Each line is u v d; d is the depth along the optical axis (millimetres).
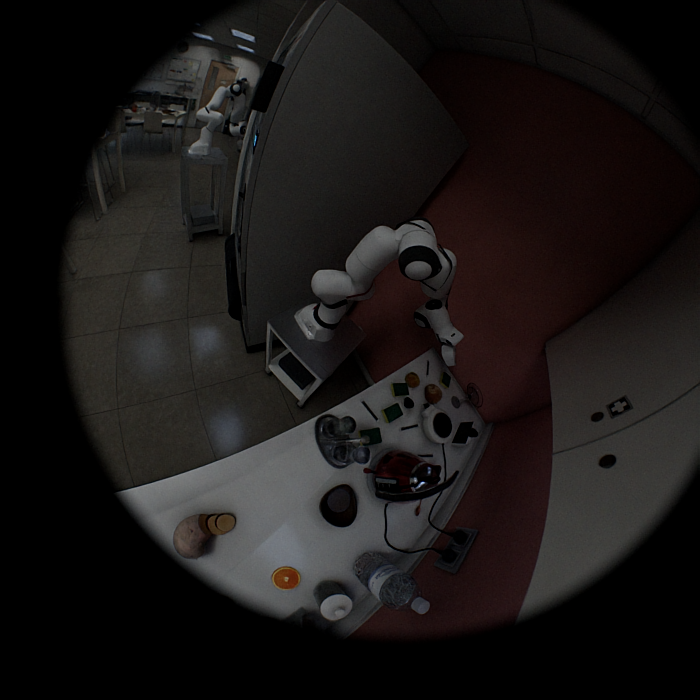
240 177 891
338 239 822
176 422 549
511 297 783
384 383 751
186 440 535
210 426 688
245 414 882
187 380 735
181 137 1733
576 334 500
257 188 424
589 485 103
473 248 873
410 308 1192
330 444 473
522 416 766
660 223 296
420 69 804
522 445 574
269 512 247
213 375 880
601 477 99
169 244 1033
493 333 860
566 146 484
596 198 466
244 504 226
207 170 1866
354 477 439
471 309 924
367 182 645
